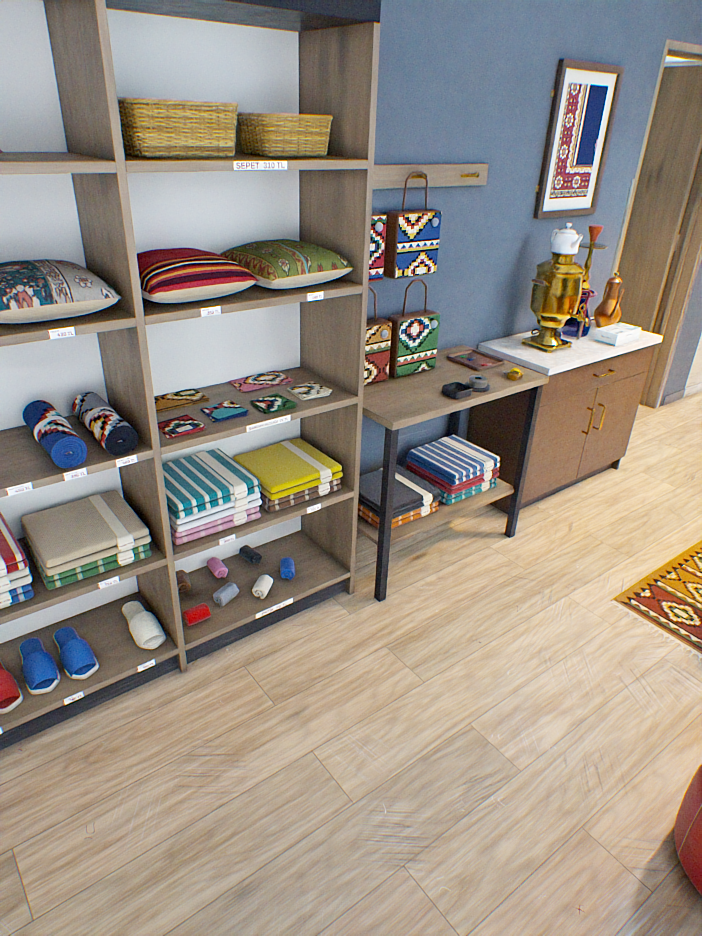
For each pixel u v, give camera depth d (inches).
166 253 70.10
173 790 72.90
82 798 71.69
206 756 76.90
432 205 100.74
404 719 82.60
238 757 76.92
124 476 84.45
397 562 111.97
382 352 97.38
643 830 70.54
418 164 95.60
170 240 77.67
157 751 77.28
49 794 71.98
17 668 81.87
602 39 108.52
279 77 77.68
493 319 120.84
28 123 64.35
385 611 100.68
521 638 96.36
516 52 98.57
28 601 70.95
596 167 120.61
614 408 131.09
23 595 70.55
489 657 92.71
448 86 93.54
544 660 92.54
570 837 69.58
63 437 65.67
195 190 77.06
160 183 74.31
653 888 65.17
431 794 73.50
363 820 70.50
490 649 94.13
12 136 63.98
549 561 113.68
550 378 112.45
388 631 96.75
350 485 94.80
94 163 56.46
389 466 90.65
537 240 119.31
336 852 67.33
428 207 100.42
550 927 61.69
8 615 68.98
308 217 85.25
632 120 121.91
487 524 123.56
